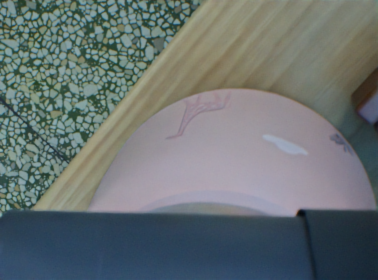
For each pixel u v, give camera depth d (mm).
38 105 1186
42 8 1142
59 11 1139
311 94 297
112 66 1147
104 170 322
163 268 124
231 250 126
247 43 296
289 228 130
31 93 1182
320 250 123
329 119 298
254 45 296
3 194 1239
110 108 1165
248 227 131
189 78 304
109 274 124
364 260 121
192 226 131
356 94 285
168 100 308
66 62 1158
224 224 132
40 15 1146
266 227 130
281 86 298
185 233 130
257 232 129
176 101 308
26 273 126
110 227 132
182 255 126
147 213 139
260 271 123
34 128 1197
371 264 120
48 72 1168
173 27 1114
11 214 138
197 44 300
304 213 144
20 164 1219
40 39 1156
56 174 1212
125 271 125
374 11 284
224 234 129
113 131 316
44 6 1141
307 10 289
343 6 286
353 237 125
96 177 323
